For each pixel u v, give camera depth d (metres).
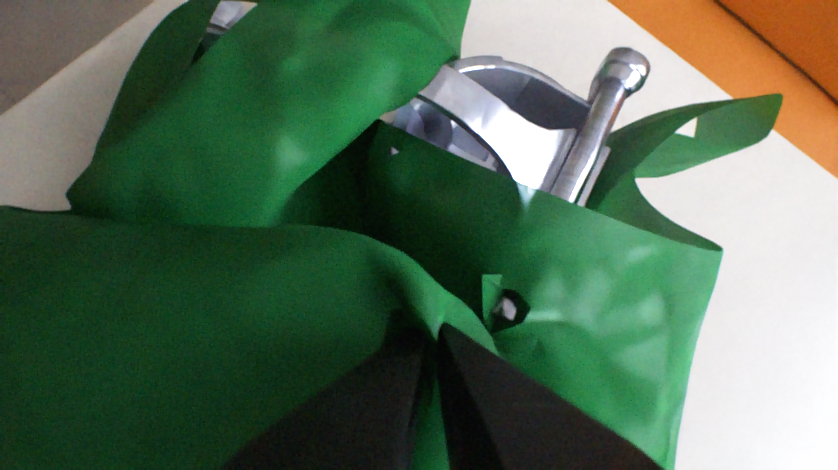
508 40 0.304
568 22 0.314
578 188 0.183
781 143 0.309
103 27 1.077
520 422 0.077
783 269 0.286
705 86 0.314
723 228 0.288
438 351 0.119
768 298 0.280
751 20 0.684
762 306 0.278
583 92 0.301
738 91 0.666
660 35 0.674
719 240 0.286
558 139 0.193
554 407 0.081
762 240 0.289
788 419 0.262
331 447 0.068
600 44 0.312
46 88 0.260
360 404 0.080
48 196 0.245
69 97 0.260
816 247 0.293
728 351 0.268
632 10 0.680
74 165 0.251
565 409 0.081
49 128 0.254
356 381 0.087
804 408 0.265
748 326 0.274
